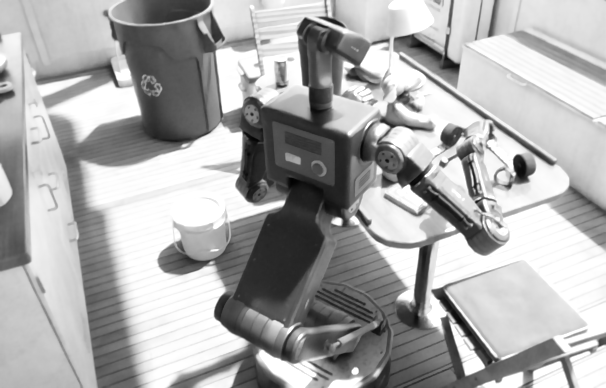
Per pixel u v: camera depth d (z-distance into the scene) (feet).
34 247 5.210
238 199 9.980
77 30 14.024
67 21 13.813
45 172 7.374
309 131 4.592
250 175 5.704
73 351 5.682
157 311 7.957
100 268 8.701
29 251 4.737
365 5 14.719
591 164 9.322
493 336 5.368
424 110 7.398
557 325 5.444
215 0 15.004
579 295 7.905
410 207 5.701
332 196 4.848
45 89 13.852
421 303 7.560
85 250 9.048
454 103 7.520
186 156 11.172
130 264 8.748
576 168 9.653
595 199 9.443
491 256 8.593
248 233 9.233
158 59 10.464
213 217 8.471
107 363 7.280
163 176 10.642
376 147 4.534
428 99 7.637
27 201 5.295
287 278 4.999
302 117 4.616
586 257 8.500
